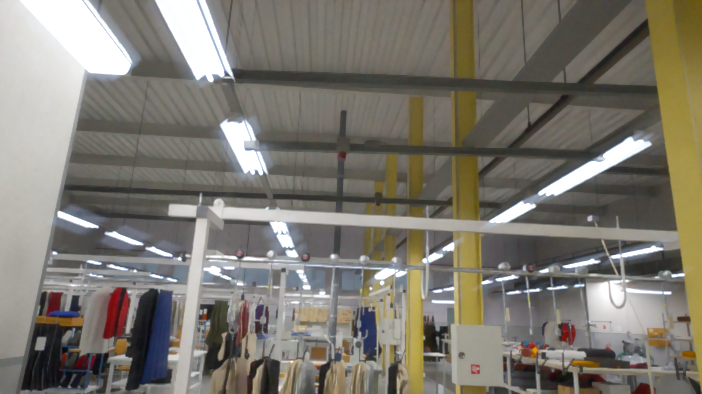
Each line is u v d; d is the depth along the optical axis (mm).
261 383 2190
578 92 3024
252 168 4741
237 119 3538
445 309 25298
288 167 16499
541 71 4192
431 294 25534
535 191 5218
